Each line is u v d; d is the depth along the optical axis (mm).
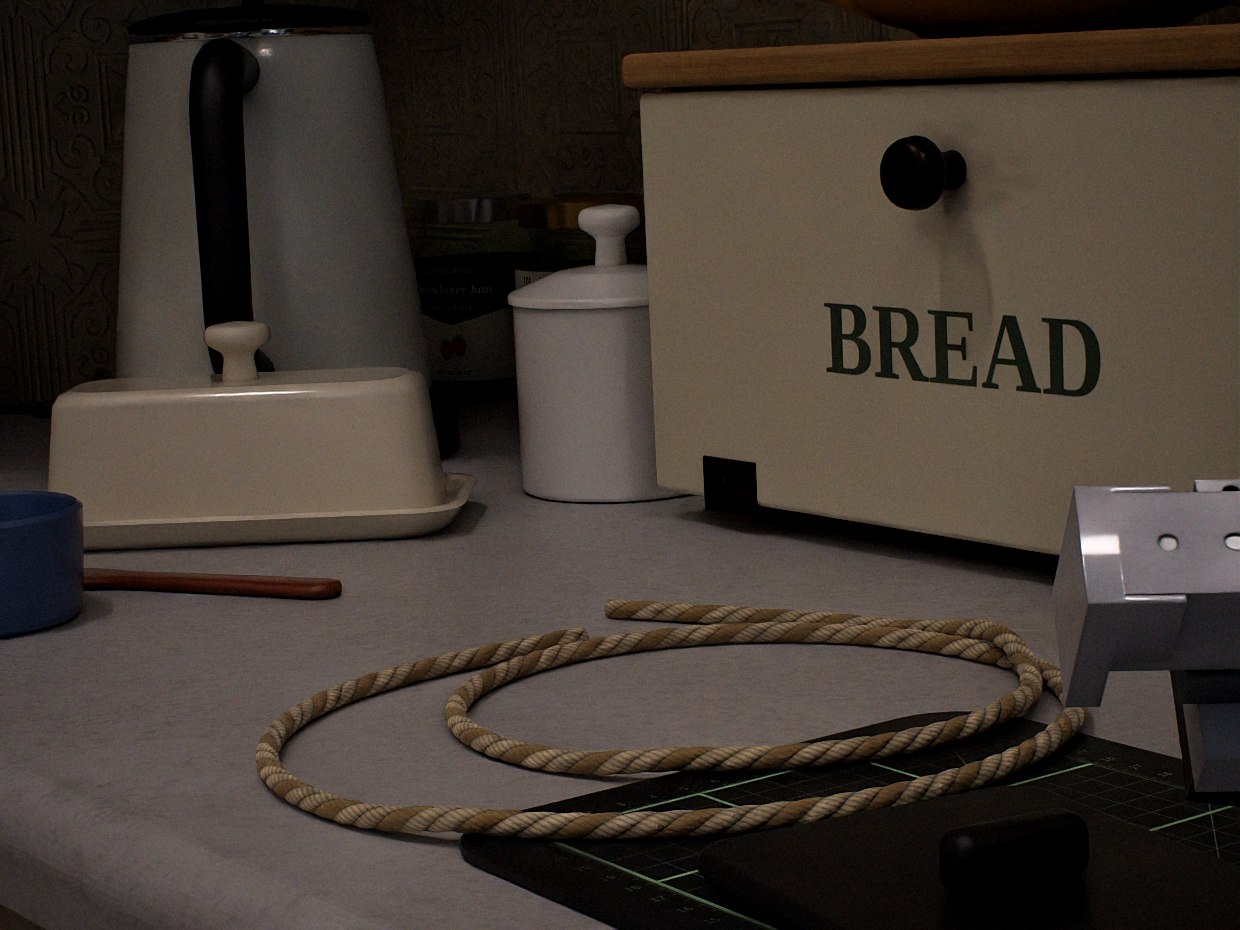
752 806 624
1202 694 406
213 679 826
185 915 628
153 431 1057
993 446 911
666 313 1050
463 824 632
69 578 917
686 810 624
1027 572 929
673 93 1030
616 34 1483
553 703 774
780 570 954
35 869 695
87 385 1090
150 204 1220
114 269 1592
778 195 985
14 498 960
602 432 1108
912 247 930
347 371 1095
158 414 1057
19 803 711
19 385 1560
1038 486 896
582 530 1055
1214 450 831
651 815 622
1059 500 889
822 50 950
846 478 975
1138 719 724
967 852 538
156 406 1056
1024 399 896
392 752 727
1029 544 903
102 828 676
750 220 1000
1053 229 874
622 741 727
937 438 933
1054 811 554
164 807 683
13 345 1556
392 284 1242
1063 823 549
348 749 733
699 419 1042
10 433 1434
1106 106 849
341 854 635
